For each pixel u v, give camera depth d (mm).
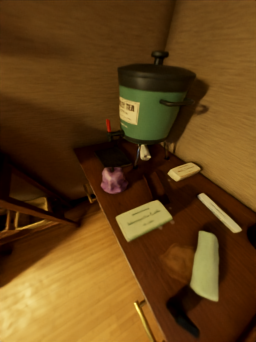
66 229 1000
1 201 348
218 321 224
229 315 230
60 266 827
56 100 412
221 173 445
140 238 318
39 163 602
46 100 400
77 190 990
